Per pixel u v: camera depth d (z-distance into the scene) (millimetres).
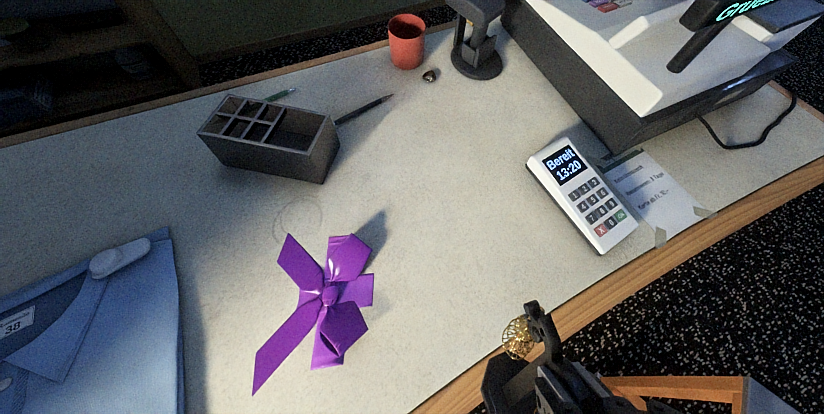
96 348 467
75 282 503
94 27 1449
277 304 503
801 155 720
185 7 1641
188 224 557
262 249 541
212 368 465
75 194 577
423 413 451
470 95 744
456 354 484
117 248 511
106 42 1419
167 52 1517
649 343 1295
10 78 1473
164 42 1529
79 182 587
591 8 697
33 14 1447
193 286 512
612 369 1242
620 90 623
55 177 590
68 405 435
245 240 547
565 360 248
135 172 600
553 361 249
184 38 1741
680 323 1340
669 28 632
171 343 466
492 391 316
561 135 701
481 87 760
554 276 548
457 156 654
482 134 687
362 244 530
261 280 518
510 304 522
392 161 638
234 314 495
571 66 700
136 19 1371
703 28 473
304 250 543
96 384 446
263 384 458
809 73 2159
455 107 722
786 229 1588
